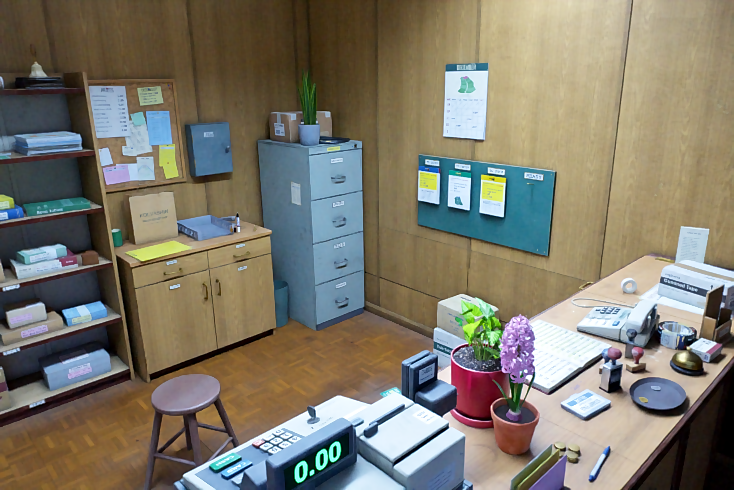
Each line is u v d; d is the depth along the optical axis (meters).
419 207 3.607
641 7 2.396
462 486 0.988
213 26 3.581
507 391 1.320
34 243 3.105
